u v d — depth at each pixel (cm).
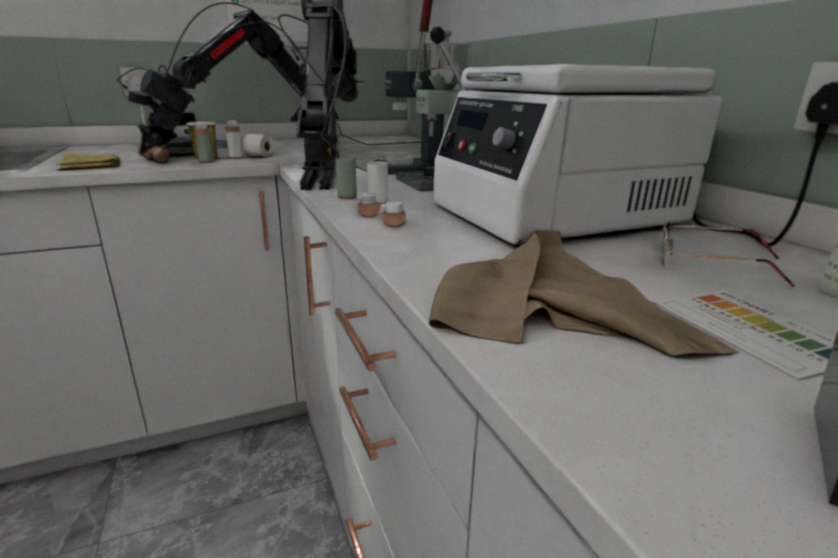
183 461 151.0
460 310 47.0
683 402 35.2
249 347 149.0
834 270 52.3
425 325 46.4
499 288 50.6
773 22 70.3
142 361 138.2
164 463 150.1
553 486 30.0
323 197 94.6
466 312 47.0
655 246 68.6
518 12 125.0
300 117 111.0
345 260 82.0
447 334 44.3
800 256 65.2
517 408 34.4
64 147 153.5
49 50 150.6
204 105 171.9
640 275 58.2
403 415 63.3
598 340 43.5
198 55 126.8
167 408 146.0
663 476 28.6
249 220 135.4
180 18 160.6
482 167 70.8
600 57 101.2
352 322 83.3
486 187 69.8
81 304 126.8
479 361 40.1
